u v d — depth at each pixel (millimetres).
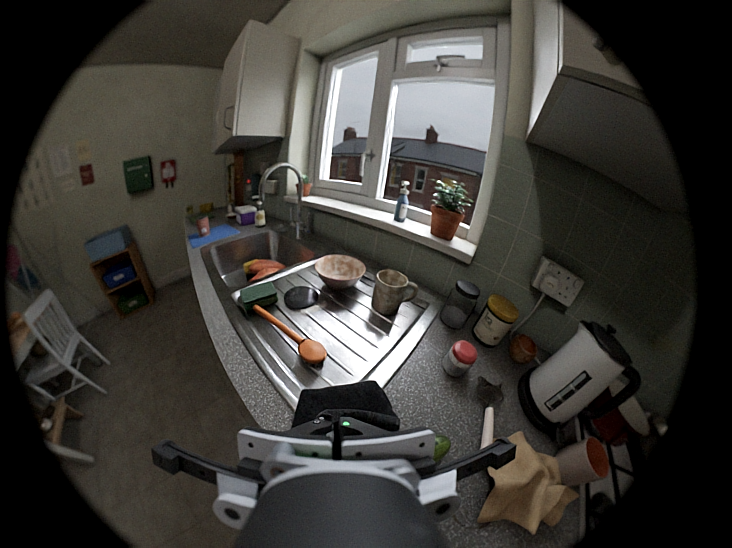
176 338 1107
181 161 1232
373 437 62
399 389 296
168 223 1429
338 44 447
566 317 293
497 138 367
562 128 118
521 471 100
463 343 322
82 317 635
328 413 114
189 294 1612
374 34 358
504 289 429
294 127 772
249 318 404
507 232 378
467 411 245
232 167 1537
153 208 1198
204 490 337
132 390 568
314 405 247
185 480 332
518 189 314
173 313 1321
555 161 211
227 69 482
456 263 517
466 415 239
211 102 1086
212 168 1587
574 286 243
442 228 521
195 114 1042
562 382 162
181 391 768
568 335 291
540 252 323
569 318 285
